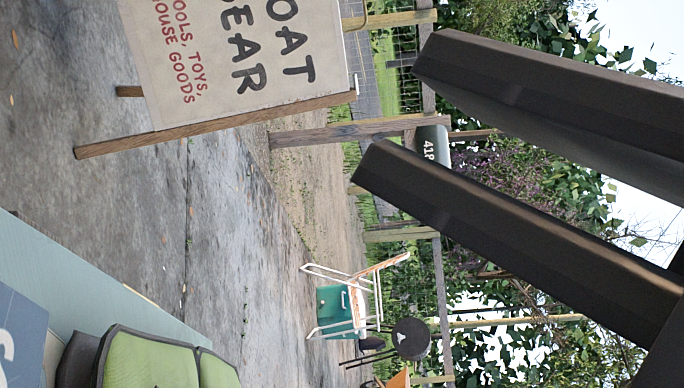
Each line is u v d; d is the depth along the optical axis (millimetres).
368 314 13027
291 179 6436
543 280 96
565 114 102
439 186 113
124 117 2860
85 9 2614
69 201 2358
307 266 6859
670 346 72
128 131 2886
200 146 3815
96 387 513
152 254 3016
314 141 5580
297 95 2482
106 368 523
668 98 93
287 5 2333
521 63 110
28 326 332
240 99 2447
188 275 3440
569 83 103
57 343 533
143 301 711
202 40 2329
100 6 2743
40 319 342
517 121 119
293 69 2436
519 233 100
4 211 493
